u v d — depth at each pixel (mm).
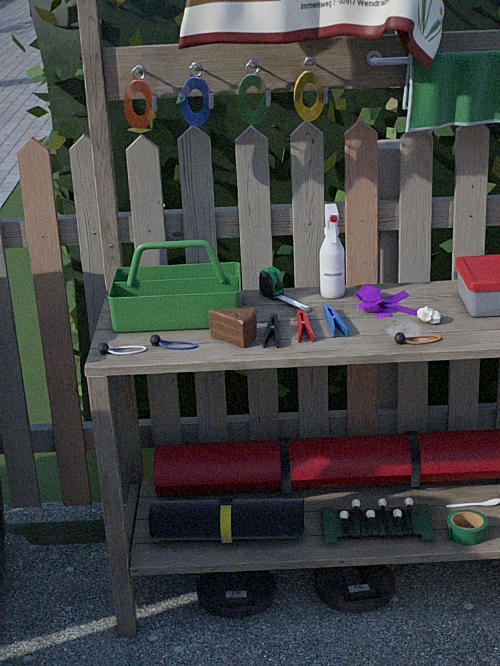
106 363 2331
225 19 2297
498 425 2975
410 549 2541
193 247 2758
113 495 2443
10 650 2575
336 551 2548
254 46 2472
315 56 2482
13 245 2771
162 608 2699
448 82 2445
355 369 2901
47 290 2800
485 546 2537
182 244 2483
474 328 2412
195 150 2658
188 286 2532
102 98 2501
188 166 2674
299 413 2952
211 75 2497
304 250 2765
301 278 2796
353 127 2641
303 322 2438
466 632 2561
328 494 2778
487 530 2561
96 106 2508
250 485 2741
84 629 2636
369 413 2955
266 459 2720
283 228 2762
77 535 3009
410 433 2753
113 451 2398
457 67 2437
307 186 2698
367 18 2292
